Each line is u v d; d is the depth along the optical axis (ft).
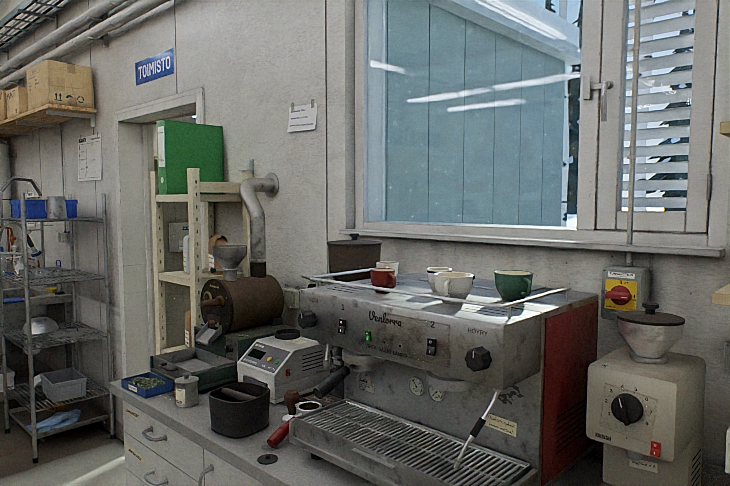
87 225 12.462
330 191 6.793
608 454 3.923
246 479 4.795
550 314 3.699
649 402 3.373
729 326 3.955
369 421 4.493
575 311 3.971
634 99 4.237
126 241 11.180
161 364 6.358
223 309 6.563
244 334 6.617
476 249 5.386
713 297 3.389
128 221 11.188
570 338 3.931
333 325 4.287
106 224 11.495
